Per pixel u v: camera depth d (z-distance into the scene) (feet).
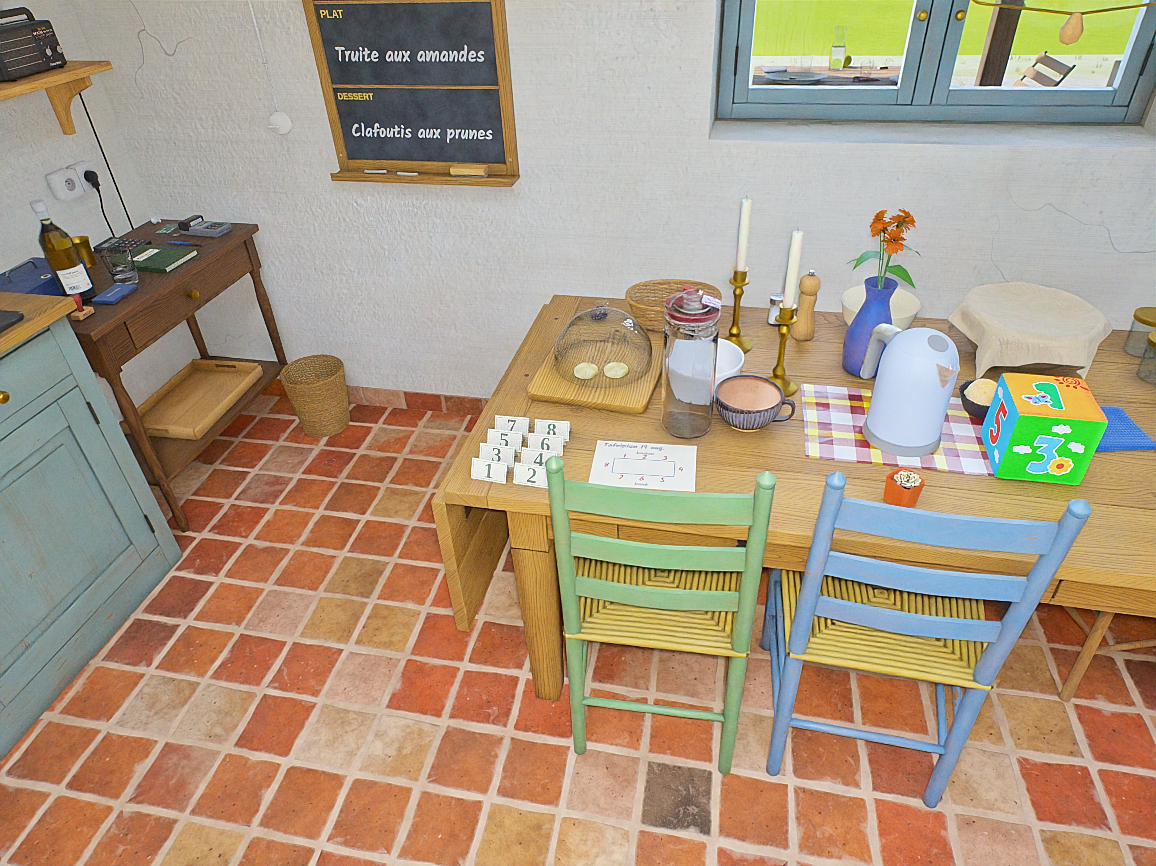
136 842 5.685
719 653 5.100
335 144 8.154
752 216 7.737
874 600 5.372
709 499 4.127
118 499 7.182
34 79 7.087
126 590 7.396
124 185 8.900
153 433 8.688
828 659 5.009
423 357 9.721
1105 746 5.998
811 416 5.458
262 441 9.799
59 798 5.989
